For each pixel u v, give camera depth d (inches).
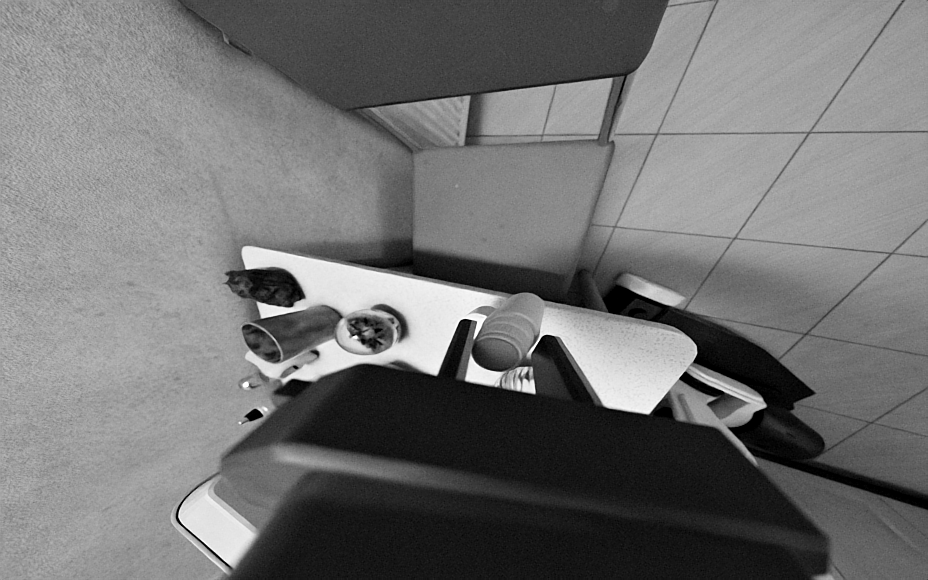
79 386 12.01
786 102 22.50
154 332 13.70
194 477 18.21
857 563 21.90
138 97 10.75
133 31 10.12
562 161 15.50
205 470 18.75
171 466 16.65
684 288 31.44
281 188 16.84
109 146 10.53
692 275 30.56
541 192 16.66
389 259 24.52
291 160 16.80
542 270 18.83
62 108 9.38
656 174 27.88
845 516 25.82
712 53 22.90
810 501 27.11
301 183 17.87
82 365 11.87
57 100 9.24
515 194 17.31
